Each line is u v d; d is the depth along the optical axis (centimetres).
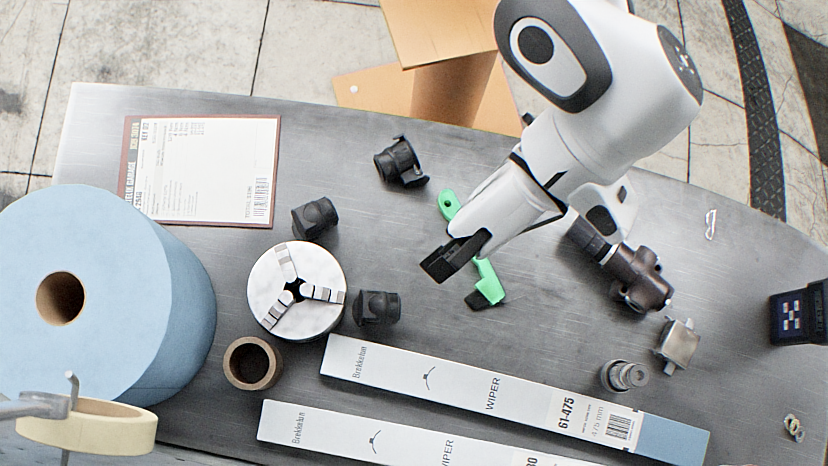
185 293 81.4
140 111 98.6
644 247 78.6
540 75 48.5
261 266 90.1
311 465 96.0
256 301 90.6
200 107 96.4
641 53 42.3
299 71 178.6
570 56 45.4
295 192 94.0
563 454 87.4
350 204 92.3
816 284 61.8
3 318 80.9
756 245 77.7
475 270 88.8
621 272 79.3
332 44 175.8
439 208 88.9
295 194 94.0
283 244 88.6
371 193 91.5
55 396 46.5
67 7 193.7
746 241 78.1
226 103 95.4
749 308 78.9
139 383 79.1
